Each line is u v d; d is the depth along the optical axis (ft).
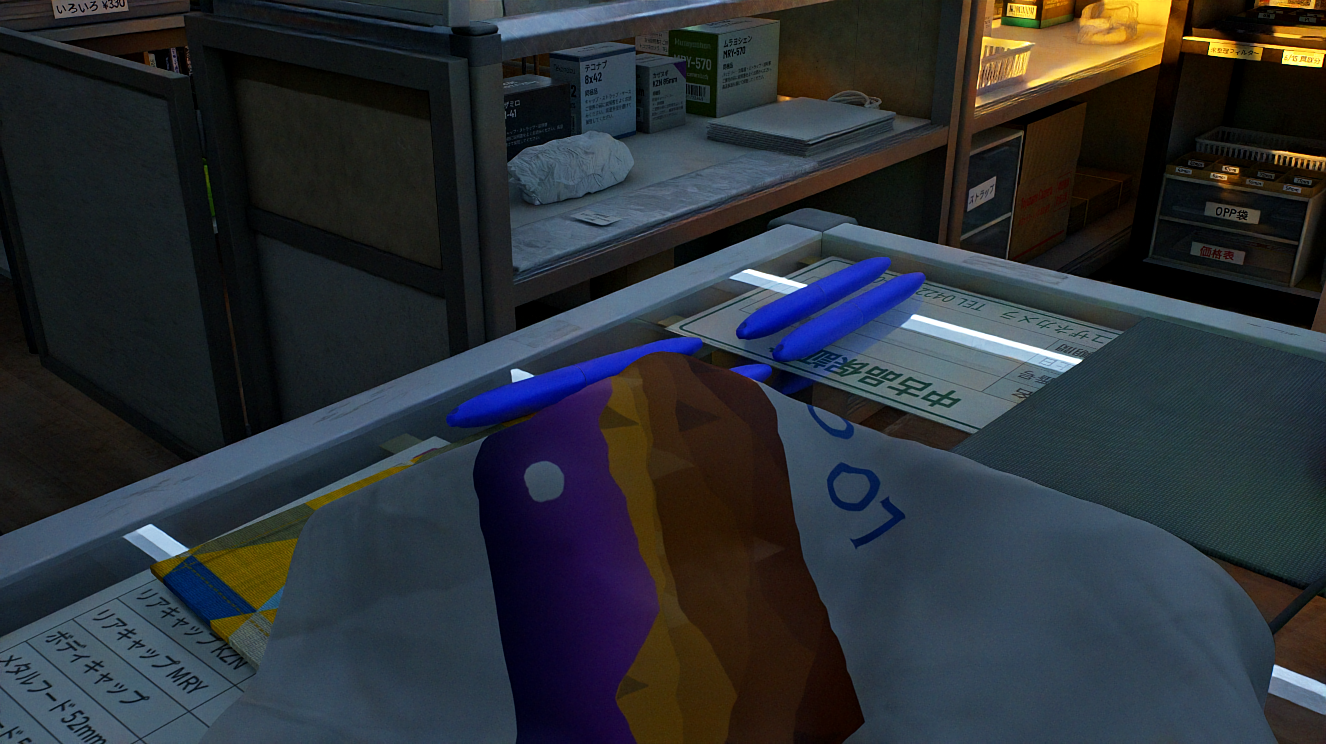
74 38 8.766
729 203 6.080
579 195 6.162
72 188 6.988
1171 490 1.373
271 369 6.419
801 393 2.414
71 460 7.705
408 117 4.982
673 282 2.006
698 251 9.182
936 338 1.875
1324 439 1.487
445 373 1.673
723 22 8.035
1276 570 1.226
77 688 1.115
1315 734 5.386
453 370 1.682
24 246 7.842
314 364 6.131
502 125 4.746
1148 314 1.894
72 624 1.204
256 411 6.409
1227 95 11.240
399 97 4.979
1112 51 10.160
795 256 2.207
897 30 7.754
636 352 1.649
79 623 1.206
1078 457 1.445
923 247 2.172
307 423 1.533
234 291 6.148
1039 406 1.571
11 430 8.086
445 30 4.641
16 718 1.078
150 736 1.056
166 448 7.152
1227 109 11.288
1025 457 1.445
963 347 1.843
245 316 6.178
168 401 6.990
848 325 1.779
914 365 1.782
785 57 8.379
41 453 7.790
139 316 6.895
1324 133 10.889
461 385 1.644
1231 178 9.761
